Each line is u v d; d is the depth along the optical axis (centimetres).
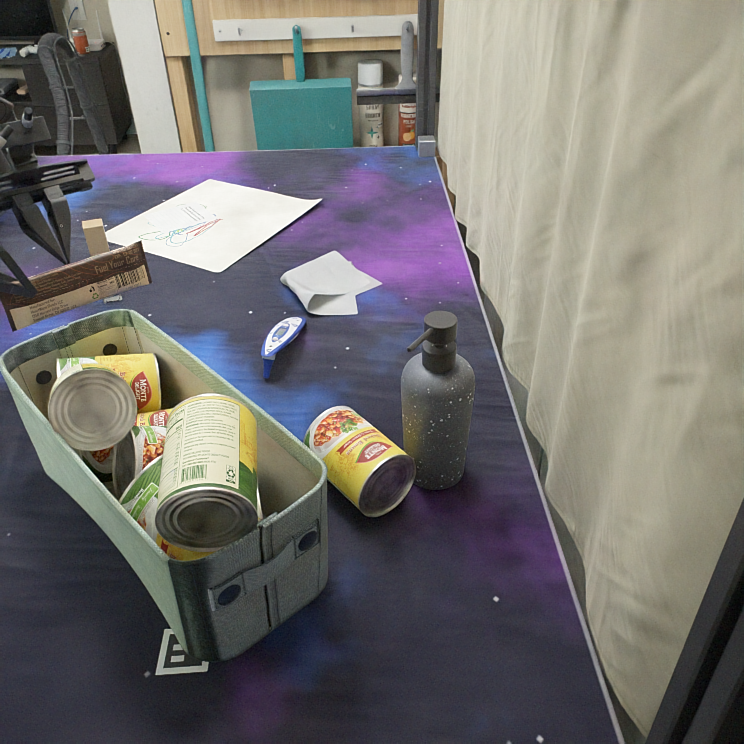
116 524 62.4
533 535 72.4
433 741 56.1
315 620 64.9
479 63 112.8
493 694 59.1
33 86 362.3
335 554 70.9
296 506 57.2
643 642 53.0
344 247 125.6
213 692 59.7
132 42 169.9
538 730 56.7
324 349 100.0
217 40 169.4
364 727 57.1
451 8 139.1
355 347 100.3
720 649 33.4
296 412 88.9
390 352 99.1
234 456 55.0
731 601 31.3
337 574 69.0
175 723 57.6
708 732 33.4
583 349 63.4
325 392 92.1
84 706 59.0
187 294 113.2
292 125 178.1
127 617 65.6
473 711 57.9
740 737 33.2
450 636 63.4
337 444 73.8
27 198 87.9
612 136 57.5
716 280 40.2
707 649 33.4
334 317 106.8
